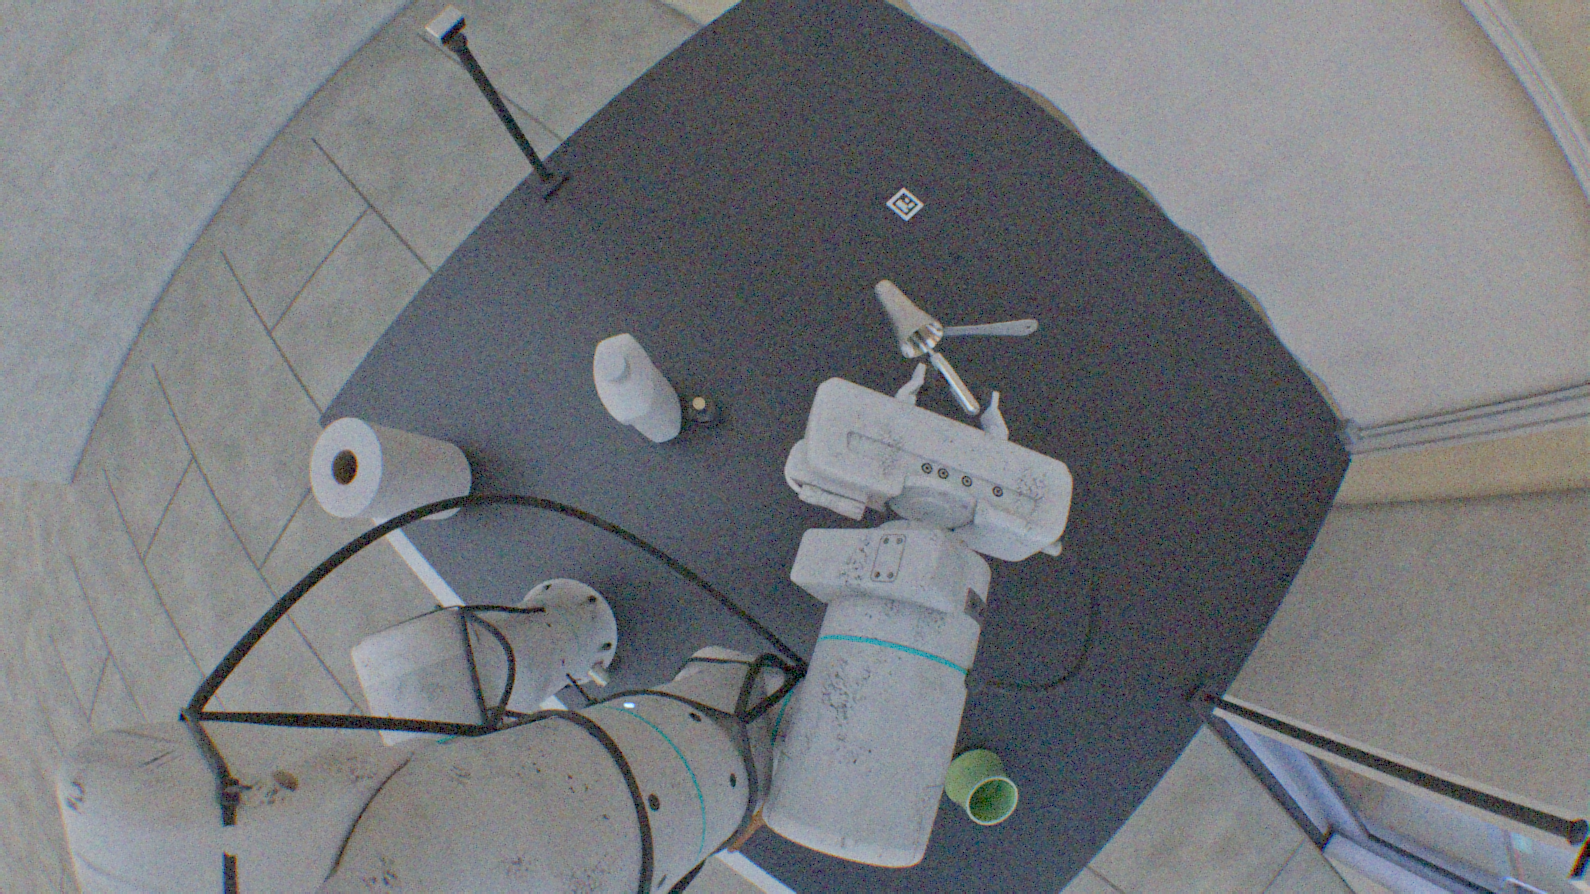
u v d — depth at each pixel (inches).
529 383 33.89
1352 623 37.83
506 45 68.32
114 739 3.64
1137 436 33.74
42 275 40.47
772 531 33.16
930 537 12.35
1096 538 33.16
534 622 24.76
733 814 11.17
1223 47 21.98
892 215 34.94
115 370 63.08
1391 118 16.59
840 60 36.11
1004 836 31.43
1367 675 32.79
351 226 65.64
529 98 67.28
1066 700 32.25
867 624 12.83
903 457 15.78
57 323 47.01
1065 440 33.69
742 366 34.01
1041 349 34.20
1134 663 32.44
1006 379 34.01
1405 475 37.33
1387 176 18.97
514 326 34.22
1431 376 24.36
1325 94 18.92
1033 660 32.49
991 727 32.12
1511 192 12.48
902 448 15.78
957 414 33.80
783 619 32.71
